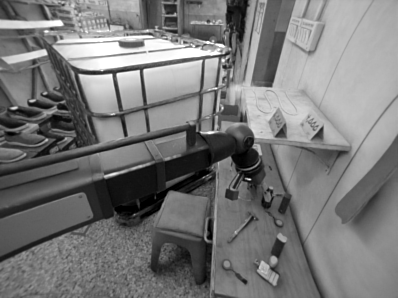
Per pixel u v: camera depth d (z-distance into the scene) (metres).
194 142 0.415
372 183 0.454
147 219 1.677
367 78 0.526
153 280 1.326
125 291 1.280
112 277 1.339
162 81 1.232
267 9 1.940
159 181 0.383
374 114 0.489
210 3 7.869
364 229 0.493
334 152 0.609
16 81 2.422
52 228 0.316
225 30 2.988
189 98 1.408
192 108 1.467
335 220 0.586
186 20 8.272
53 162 0.307
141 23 7.880
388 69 0.480
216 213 0.887
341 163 0.579
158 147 0.406
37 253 1.472
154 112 1.286
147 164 0.354
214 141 0.428
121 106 1.120
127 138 0.349
